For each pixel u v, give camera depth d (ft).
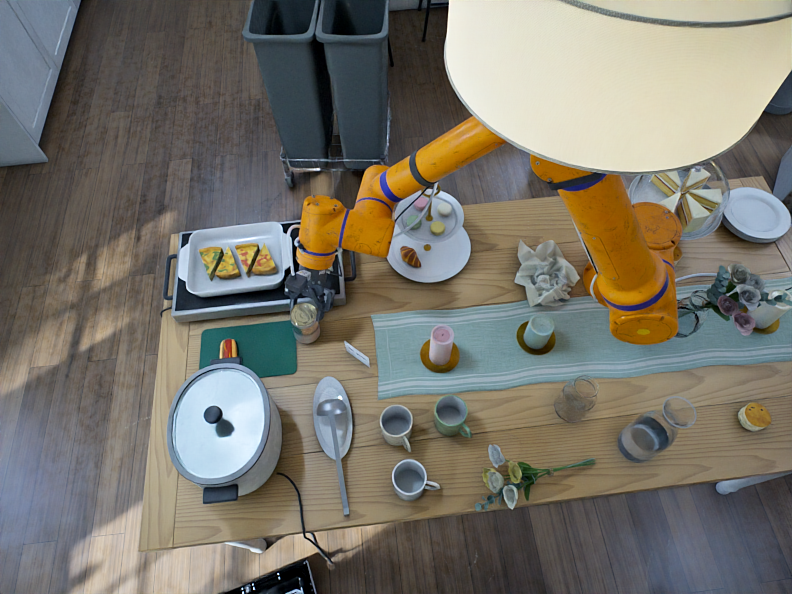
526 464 4.487
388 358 5.167
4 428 7.425
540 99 2.165
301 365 5.152
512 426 4.831
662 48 1.822
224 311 5.258
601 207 3.524
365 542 6.652
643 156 2.239
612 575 6.425
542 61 2.036
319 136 8.509
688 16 1.750
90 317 8.256
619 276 4.092
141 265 8.707
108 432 7.377
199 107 10.483
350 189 9.406
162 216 9.188
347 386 5.041
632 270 4.031
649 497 6.849
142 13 12.009
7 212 9.293
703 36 1.773
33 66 9.730
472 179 9.471
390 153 9.804
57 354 7.961
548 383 5.022
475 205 6.058
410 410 4.919
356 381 5.064
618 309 4.405
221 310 5.242
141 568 6.546
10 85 9.004
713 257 5.670
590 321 5.324
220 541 4.412
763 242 5.675
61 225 9.133
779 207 5.812
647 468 4.631
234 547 6.647
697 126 2.121
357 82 7.551
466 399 4.961
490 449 4.479
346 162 9.003
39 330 8.161
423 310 5.413
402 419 4.852
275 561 6.564
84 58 11.281
